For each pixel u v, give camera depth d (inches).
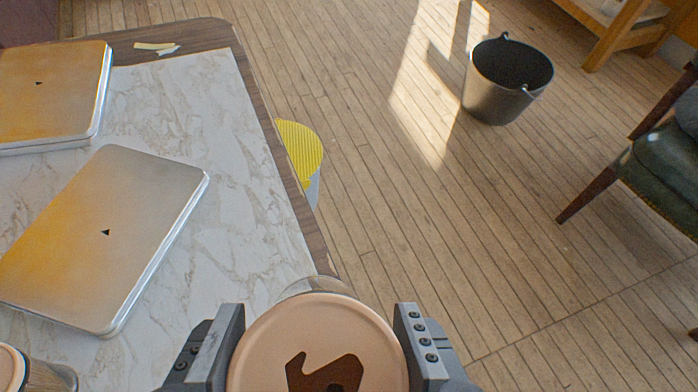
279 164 18.22
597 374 40.78
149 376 12.72
